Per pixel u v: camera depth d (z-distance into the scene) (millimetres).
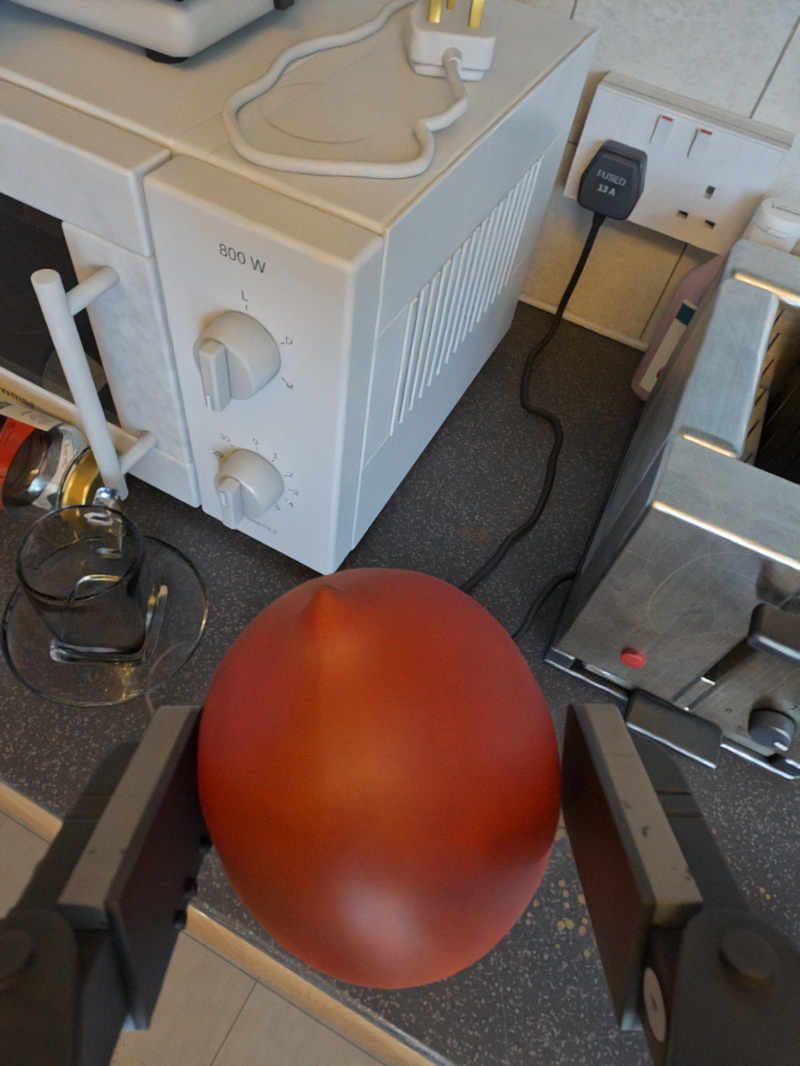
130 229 323
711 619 360
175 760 96
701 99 523
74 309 333
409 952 90
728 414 363
